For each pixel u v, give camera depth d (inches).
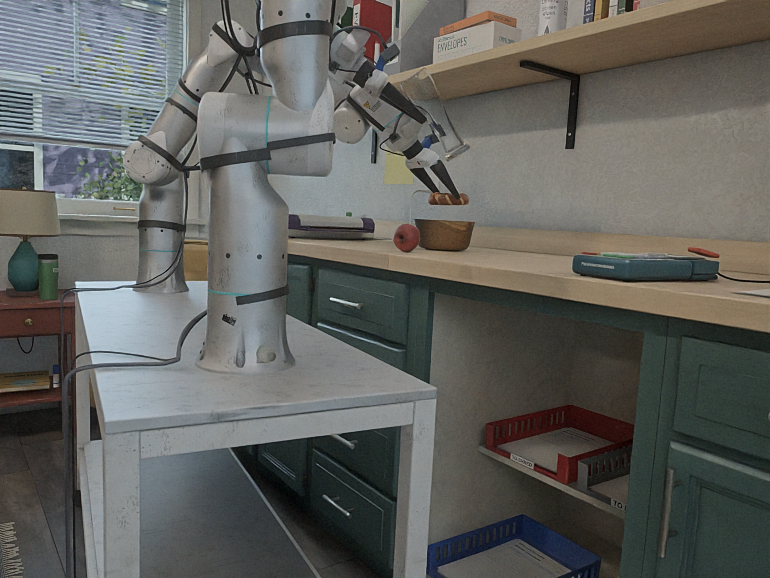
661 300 35.10
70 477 87.91
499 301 47.63
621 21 50.94
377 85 53.84
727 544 33.79
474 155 81.51
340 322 65.48
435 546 59.30
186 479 60.06
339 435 66.09
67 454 36.57
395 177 95.63
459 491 61.43
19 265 101.47
